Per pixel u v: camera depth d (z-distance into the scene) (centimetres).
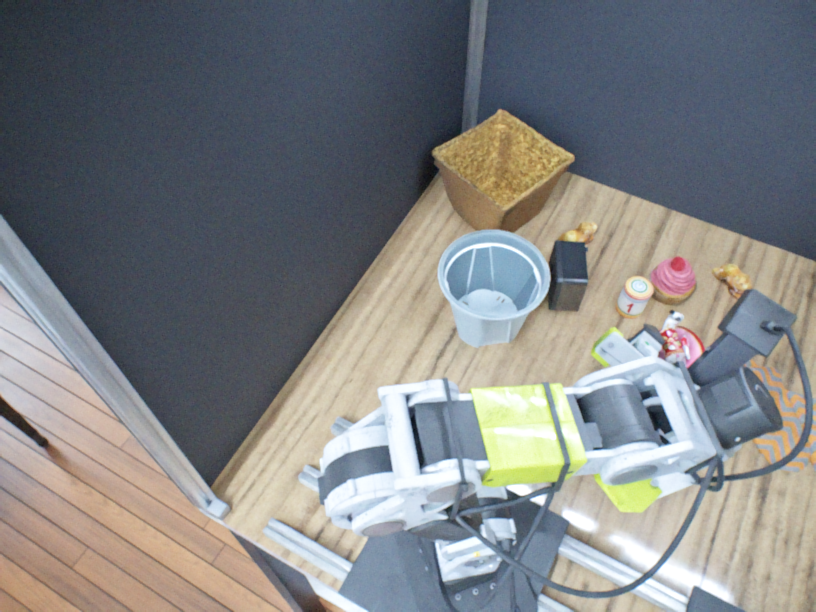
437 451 48.7
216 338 74.6
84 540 170.9
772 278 106.5
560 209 114.5
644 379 58.3
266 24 60.5
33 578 166.1
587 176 117.6
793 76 88.4
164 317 64.5
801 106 90.8
